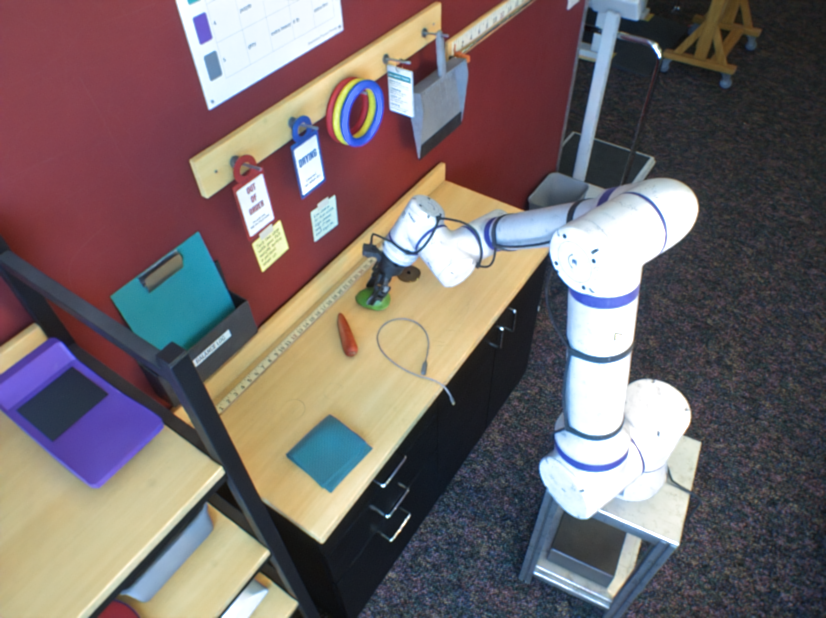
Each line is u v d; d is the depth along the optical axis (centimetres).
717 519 223.0
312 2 130.5
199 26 109.9
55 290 87.2
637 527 148.8
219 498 125.9
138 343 80.4
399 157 187.9
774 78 436.2
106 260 114.2
